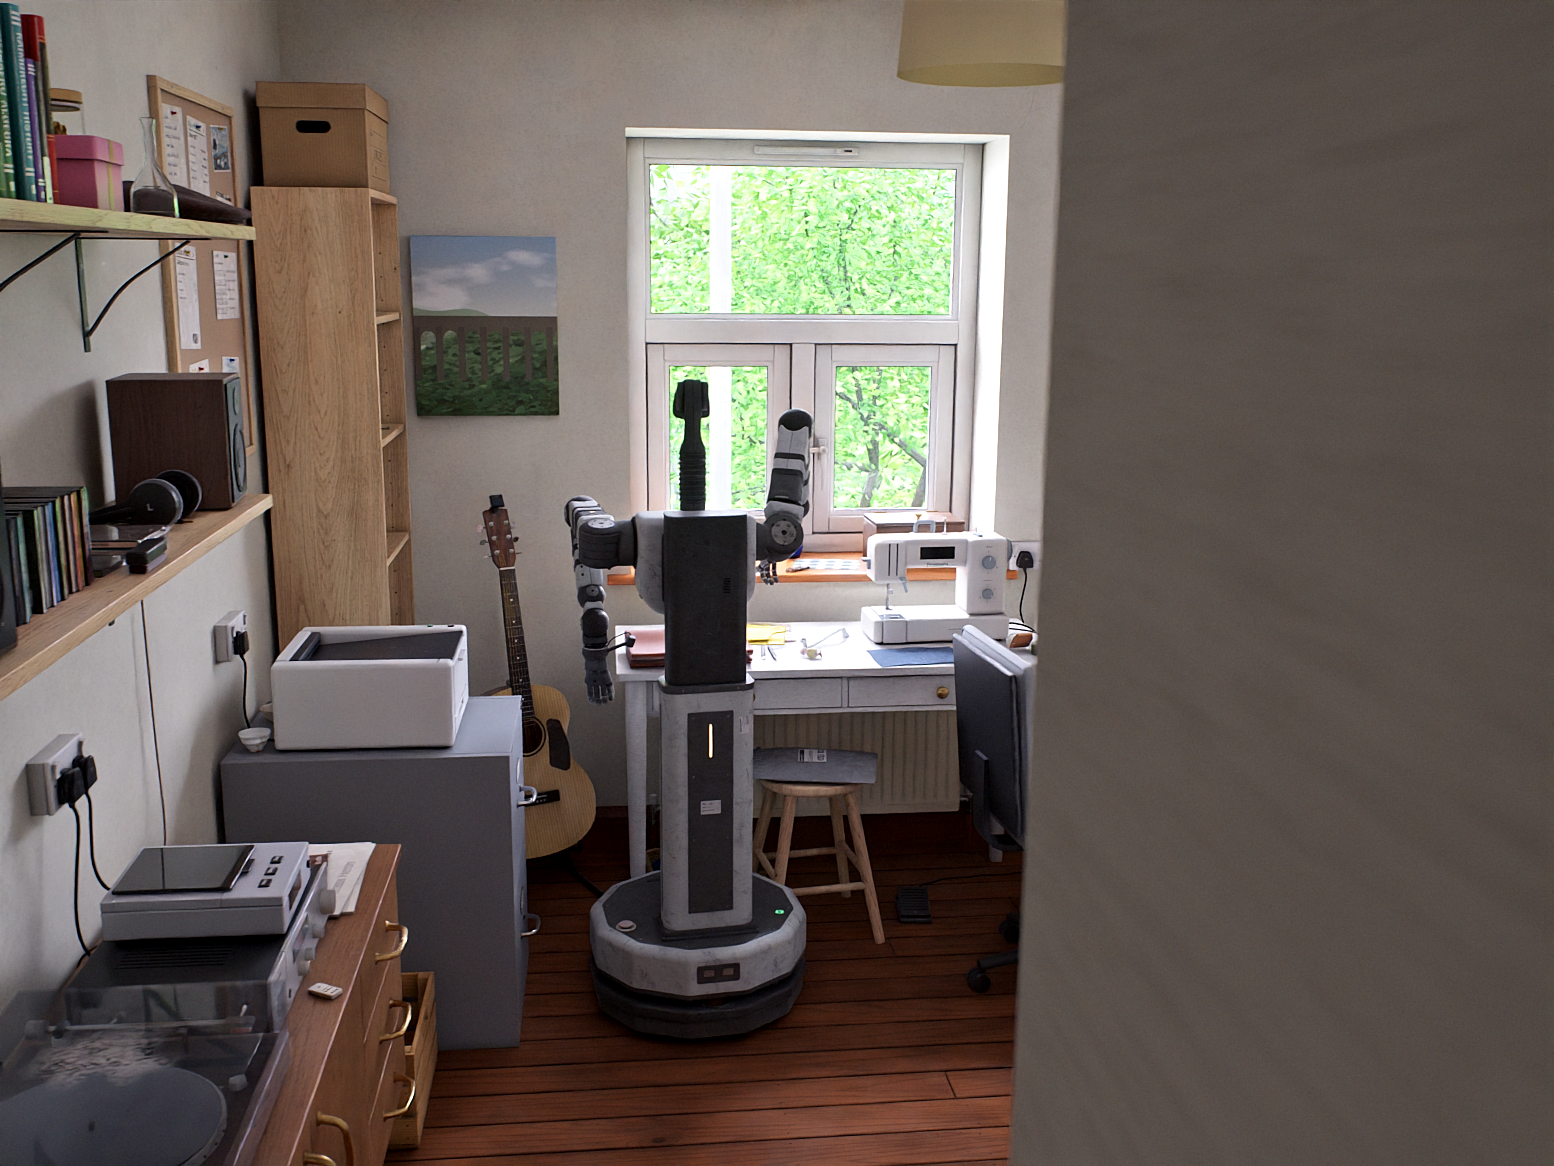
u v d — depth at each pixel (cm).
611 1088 322.8
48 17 229.8
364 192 355.3
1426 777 23.0
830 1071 330.3
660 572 334.3
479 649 436.1
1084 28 38.6
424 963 332.1
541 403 419.5
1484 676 21.4
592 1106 315.5
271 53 386.0
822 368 461.7
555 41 402.6
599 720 444.9
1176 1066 33.4
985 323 451.9
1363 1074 25.0
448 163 406.2
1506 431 20.8
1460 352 21.9
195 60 313.3
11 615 154.2
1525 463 20.4
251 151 362.5
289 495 368.4
